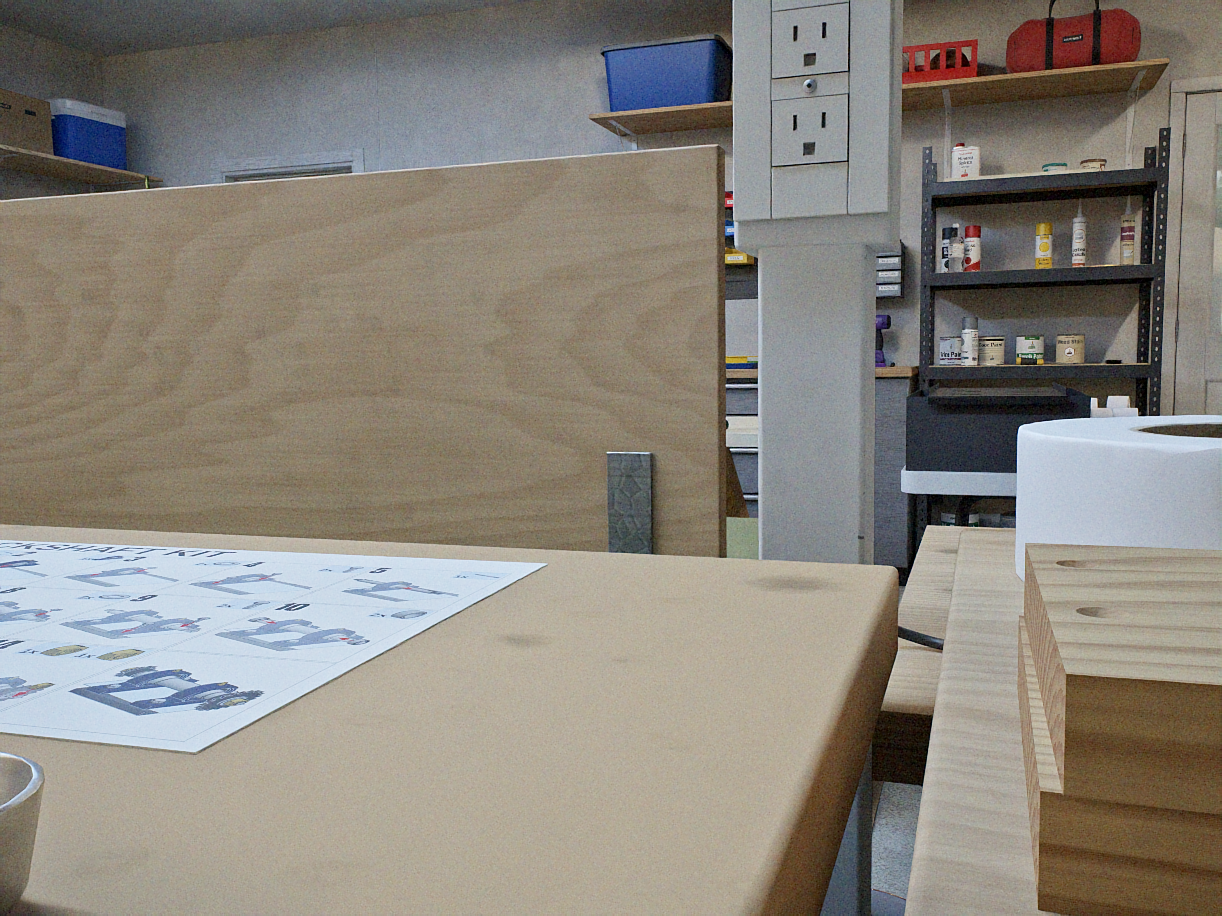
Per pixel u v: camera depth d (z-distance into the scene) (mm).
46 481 859
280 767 218
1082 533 341
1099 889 155
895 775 549
